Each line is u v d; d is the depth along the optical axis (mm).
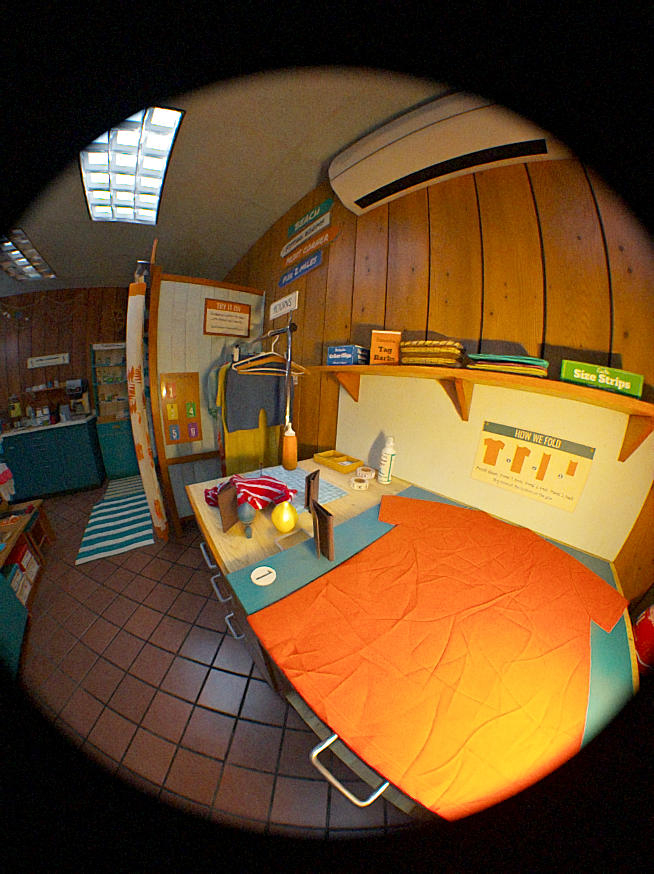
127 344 978
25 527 760
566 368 341
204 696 591
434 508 634
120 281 1771
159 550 1419
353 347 820
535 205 306
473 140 247
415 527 541
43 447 1465
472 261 534
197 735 416
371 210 736
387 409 905
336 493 749
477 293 560
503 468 596
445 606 310
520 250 409
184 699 549
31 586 622
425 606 314
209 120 321
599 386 288
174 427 1362
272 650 236
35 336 1307
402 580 373
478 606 299
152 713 434
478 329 594
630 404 223
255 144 543
